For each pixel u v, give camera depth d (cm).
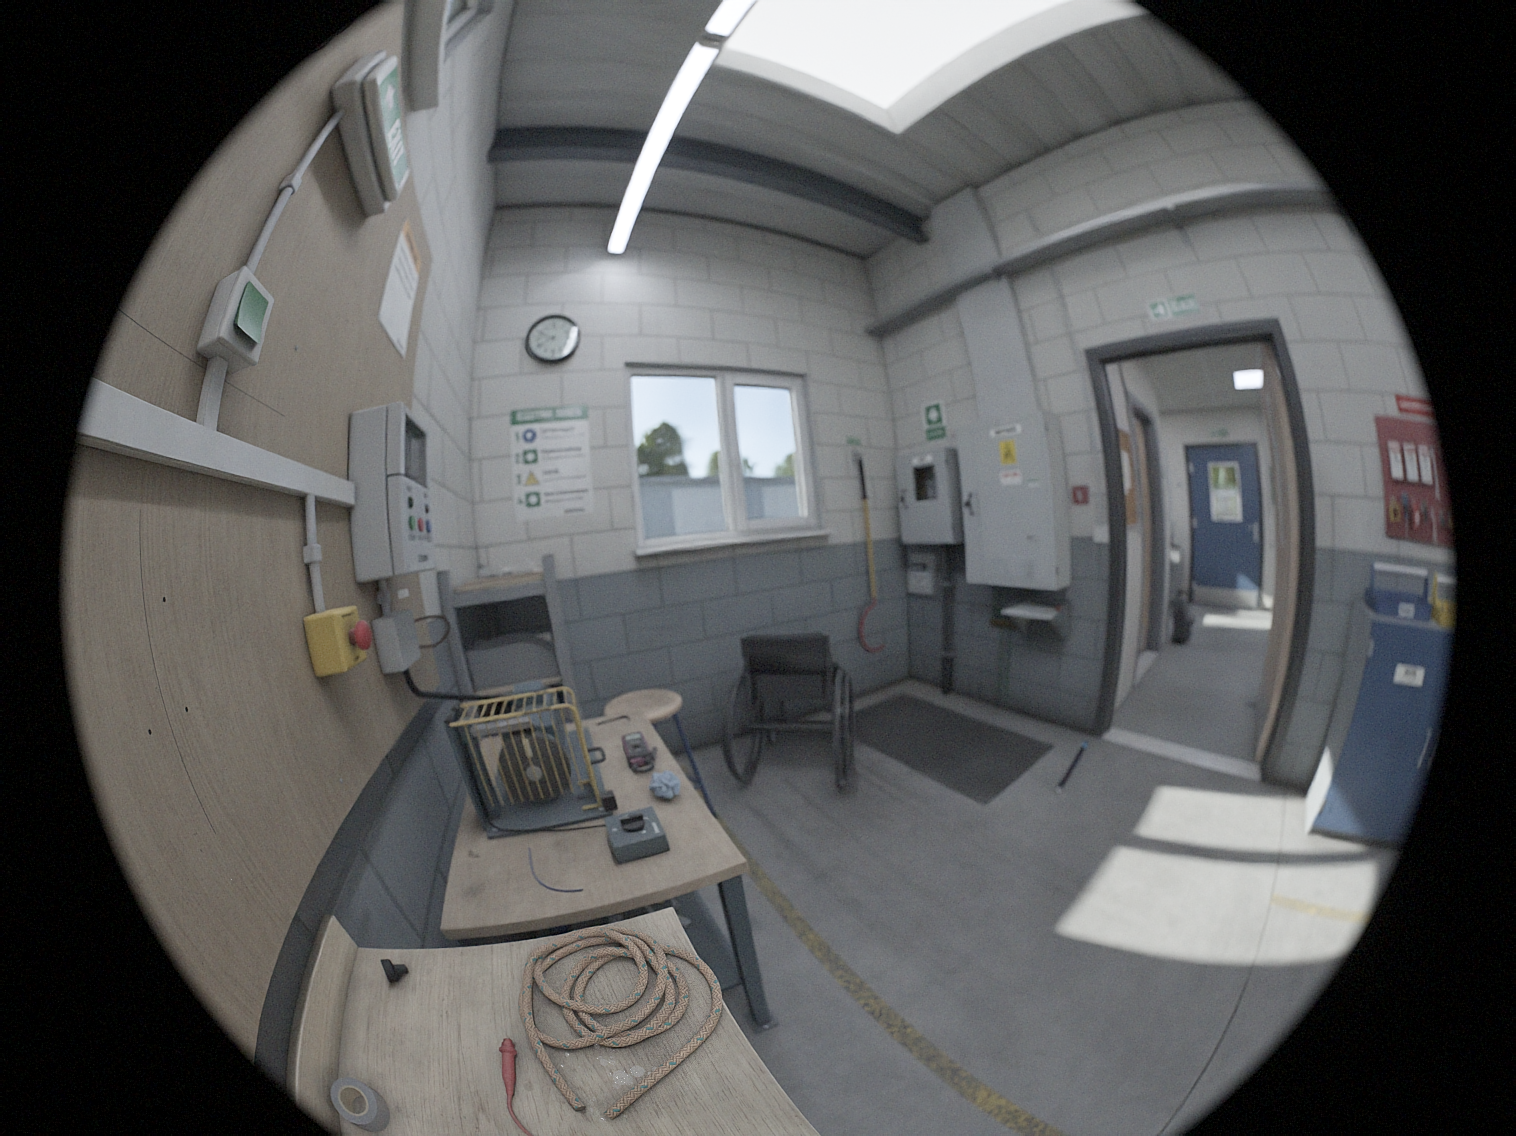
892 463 298.8
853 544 286.4
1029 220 150.8
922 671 309.7
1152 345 121.2
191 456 10.6
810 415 265.9
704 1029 22.8
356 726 42.1
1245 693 152.9
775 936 106.3
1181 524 372.2
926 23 54.2
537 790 76.0
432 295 89.4
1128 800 124.4
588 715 215.0
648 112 113.6
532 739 75.4
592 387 201.9
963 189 171.2
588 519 208.5
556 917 48.5
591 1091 14.7
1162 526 249.5
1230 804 86.7
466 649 136.4
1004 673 241.8
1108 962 58.8
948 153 142.3
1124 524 165.9
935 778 184.3
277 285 16.9
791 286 250.0
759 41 81.5
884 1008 72.5
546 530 199.0
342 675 41.3
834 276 265.6
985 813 150.2
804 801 183.6
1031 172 131.5
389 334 56.7
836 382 271.5
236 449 17.5
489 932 43.1
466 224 106.5
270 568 26.3
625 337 206.3
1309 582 69.0
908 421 283.7
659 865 62.4
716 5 47.3
